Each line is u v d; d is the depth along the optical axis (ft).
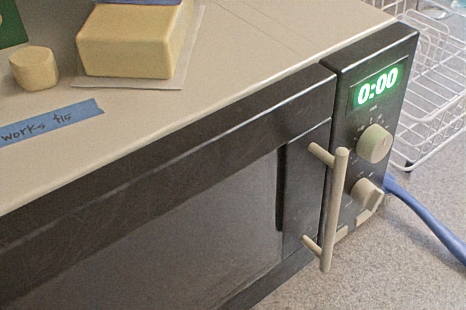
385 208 2.359
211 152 1.221
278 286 1.957
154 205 1.182
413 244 2.210
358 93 1.556
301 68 1.457
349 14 1.677
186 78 1.373
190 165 1.193
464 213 2.353
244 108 1.294
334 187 1.511
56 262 1.063
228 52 1.477
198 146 1.184
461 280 2.082
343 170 1.459
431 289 2.046
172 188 1.194
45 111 1.248
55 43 1.482
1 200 1.032
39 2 1.665
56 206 1.033
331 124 1.576
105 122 1.225
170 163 1.143
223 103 1.309
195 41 1.517
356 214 2.112
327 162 1.484
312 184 1.684
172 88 1.326
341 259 2.139
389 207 2.365
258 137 1.322
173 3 1.403
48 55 1.287
